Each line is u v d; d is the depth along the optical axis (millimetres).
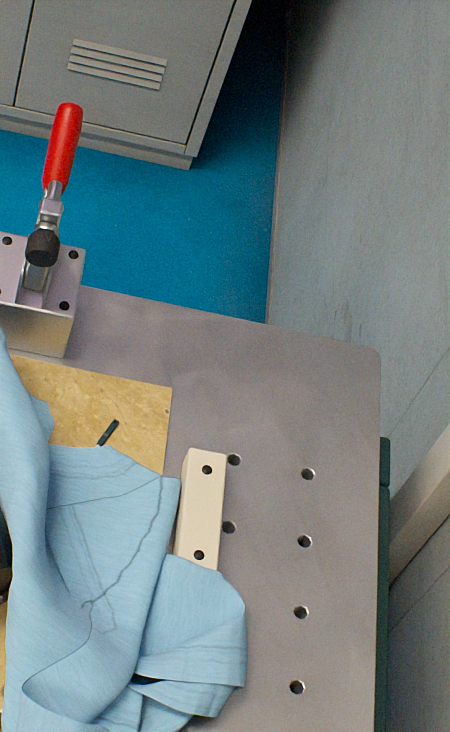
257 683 807
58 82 1940
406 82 1450
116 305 934
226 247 2019
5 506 773
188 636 807
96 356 908
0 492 784
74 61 1900
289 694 808
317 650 829
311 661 824
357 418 932
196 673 770
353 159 1627
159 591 813
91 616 779
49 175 851
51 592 751
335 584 857
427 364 1186
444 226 1217
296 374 939
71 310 864
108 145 2051
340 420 927
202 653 776
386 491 1044
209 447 890
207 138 2132
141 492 846
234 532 860
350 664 829
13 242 882
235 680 777
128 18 1831
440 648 1010
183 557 817
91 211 1994
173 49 1872
